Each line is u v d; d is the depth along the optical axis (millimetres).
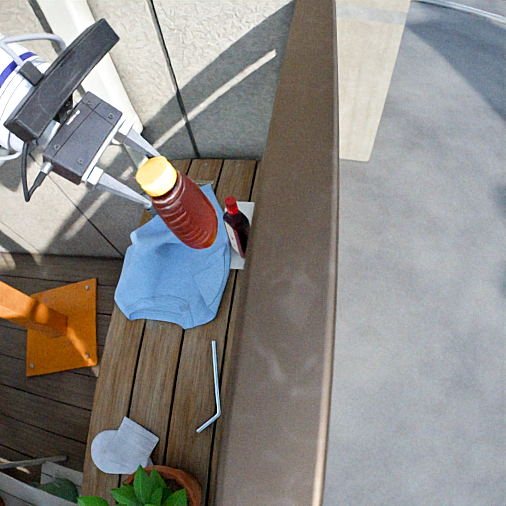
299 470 170
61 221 1198
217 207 726
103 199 1039
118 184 304
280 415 182
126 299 639
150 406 566
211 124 717
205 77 587
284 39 498
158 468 422
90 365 1306
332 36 344
